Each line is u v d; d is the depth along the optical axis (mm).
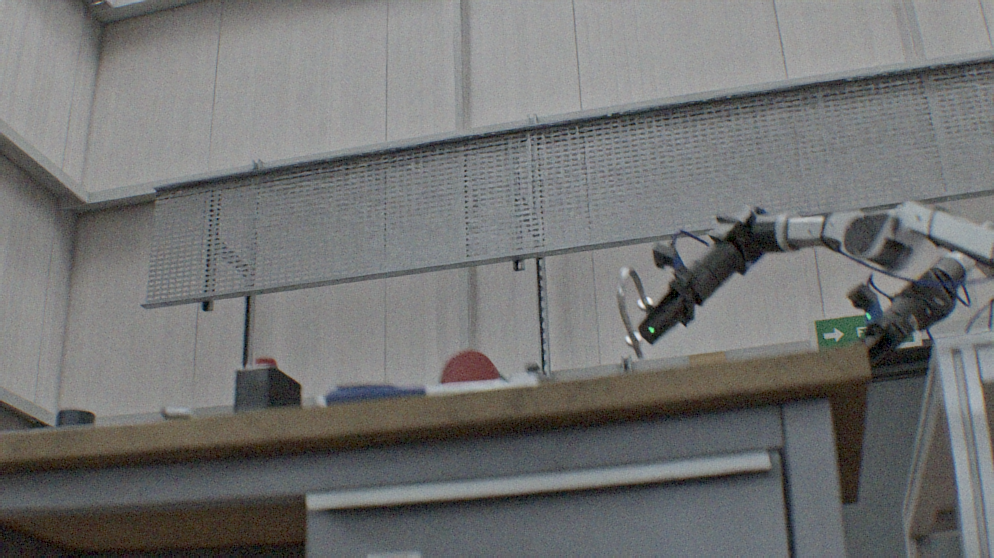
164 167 6590
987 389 1191
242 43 6783
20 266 6035
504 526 1236
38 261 6200
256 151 6453
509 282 5737
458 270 5837
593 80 6045
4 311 5845
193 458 1371
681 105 5076
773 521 1161
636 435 1241
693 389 1197
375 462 1309
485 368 1440
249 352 5698
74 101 6746
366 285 5945
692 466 1180
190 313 6168
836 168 4783
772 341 5266
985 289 5074
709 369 1200
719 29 5959
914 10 5565
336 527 1287
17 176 6109
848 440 1365
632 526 1199
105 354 6218
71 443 1374
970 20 5591
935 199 4576
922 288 1791
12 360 5851
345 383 5767
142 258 6391
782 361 1182
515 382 1290
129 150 6711
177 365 6068
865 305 1778
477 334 5678
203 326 6115
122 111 6842
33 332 6066
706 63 5905
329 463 1324
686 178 4953
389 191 5325
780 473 1178
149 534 1779
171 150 6623
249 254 5401
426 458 1295
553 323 5593
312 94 6498
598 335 5512
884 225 1556
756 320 5325
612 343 5475
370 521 1279
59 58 6638
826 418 1186
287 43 6689
